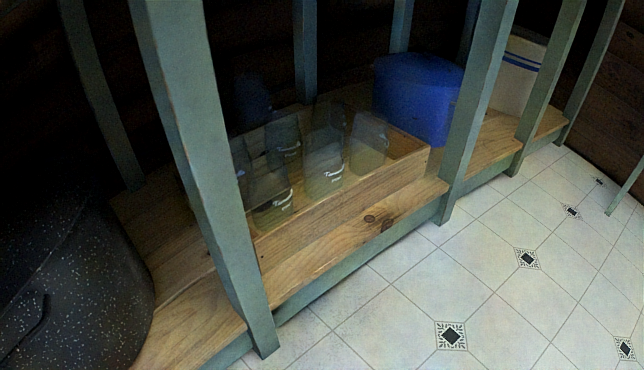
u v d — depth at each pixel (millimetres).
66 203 295
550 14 704
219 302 553
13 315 268
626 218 931
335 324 695
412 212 677
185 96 213
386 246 736
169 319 537
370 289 732
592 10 580
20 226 262
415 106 653
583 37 703
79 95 448
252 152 677
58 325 332
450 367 669
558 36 507
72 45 309
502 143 806
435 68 602
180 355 512
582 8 409
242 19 559
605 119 878
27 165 306
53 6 228
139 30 156
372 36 833
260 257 533
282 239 540
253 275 459
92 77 395
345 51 825
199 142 258
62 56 348
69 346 363
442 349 684
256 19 579
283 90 840
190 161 267
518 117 897
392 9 766
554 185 950
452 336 697
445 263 773
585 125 965
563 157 1042
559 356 693
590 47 710
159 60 173
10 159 419
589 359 694
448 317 714
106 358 434
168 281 567
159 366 504
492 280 762
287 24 639
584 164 1044
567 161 1033
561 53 540
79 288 342
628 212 949
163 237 610
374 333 690
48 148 490
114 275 405
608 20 543
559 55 548
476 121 554
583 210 913
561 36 502
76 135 526
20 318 278
